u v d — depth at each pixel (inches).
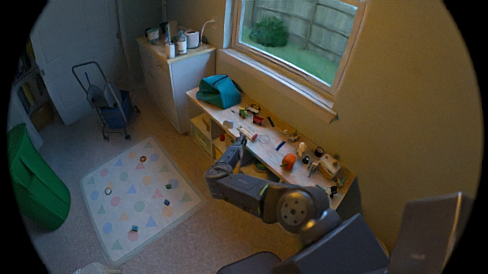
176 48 55.85
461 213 2.44
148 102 89.81
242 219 54.28
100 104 55.06
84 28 52.35
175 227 49.53
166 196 56.04
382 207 36.78
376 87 28.27
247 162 53.99
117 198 51.75
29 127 47.54
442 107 18.45
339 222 11.60
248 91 57.39
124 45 74.33
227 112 51.09
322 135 43.90
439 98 18.46
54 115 75.28
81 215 43.53
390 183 33.06
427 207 4.31
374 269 7.93
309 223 11.89
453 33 11.09
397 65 23.01
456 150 17.61
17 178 18.91
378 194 36.74
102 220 44.80
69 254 31.92
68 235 36.45
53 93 55.09
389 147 30.72
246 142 40.77
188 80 58.75
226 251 46.53
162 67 55.88
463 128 15.39
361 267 8.19
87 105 76.02
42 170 32.09
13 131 23.39
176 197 56.39
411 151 26.66
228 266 35.93
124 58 80.71
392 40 21.54
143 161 63.55
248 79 54.75
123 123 67.05
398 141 28.55
